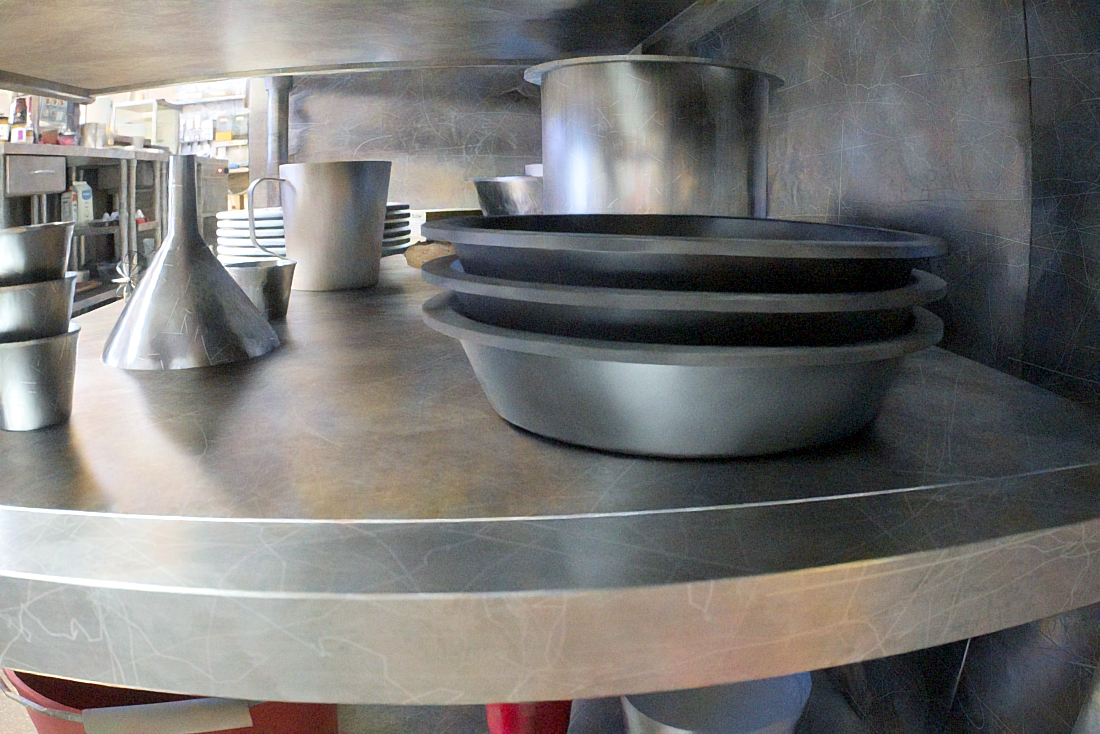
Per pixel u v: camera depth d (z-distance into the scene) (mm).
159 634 187
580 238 259
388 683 196
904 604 210
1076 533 215
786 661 208
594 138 515
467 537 227
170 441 304
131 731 287
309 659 193
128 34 435
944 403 363
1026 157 464
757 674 208
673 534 229
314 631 191
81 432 309
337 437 317
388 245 964
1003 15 462
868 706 683
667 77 491
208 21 437
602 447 301
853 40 702
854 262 270
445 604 193
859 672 711
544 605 196
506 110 1496
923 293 276
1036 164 454
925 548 209
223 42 509
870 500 248
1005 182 492
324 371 432
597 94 507
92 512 228
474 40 578
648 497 257
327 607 190
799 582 203
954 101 545
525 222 432
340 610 191
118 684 189
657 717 619
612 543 223
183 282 456
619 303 257
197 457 286
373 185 779
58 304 309
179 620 187
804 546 217
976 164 527
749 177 527
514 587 197
